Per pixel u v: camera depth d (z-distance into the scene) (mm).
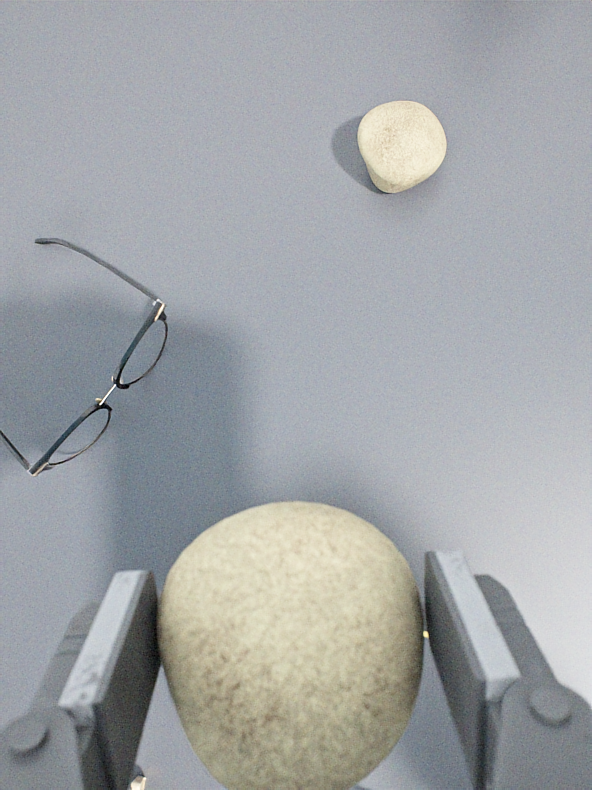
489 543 396
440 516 404
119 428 454
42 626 443
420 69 451
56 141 499
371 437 419
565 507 391
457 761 382
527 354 409
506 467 401
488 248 424
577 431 396
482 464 404
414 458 412
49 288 481
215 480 435
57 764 84
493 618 112
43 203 493
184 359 452
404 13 460
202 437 441
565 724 84
